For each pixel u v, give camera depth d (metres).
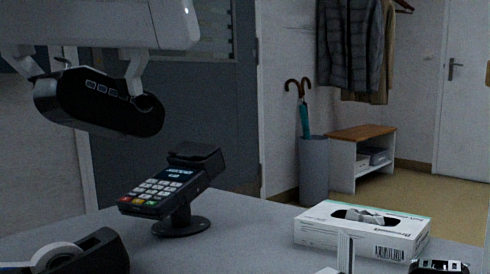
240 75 2.364
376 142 3.877
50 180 1.592
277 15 2.576
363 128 3.603
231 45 2.291
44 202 1.585
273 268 0.681
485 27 3.602
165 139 1.997
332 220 0.767
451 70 3.768
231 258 0.700
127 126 0.412
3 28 0.355
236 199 0.958
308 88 2.951
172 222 0.774
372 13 2.798
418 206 3.143
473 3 3.589
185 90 2.055
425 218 0.819
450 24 3.688
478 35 3.635
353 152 3.175
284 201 2.919
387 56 3.013
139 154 1.889
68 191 1.655
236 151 2.425
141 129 0.424
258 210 0.908
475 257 0.786
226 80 2.278
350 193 3.263
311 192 2.900
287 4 2.643
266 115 2.624
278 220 0.867
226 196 0.970
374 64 2.836
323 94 3.158
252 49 2.416
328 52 2.964
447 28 3.703
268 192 2.755
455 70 3.763
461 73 3.752
